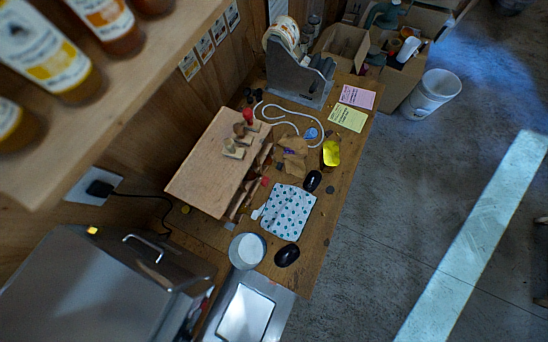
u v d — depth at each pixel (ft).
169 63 1.012
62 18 1.001
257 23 2.663
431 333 4.067
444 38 6.980
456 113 5.992
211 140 1.758
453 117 5.944
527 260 4.490
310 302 4.340
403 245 4.696
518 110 5.954
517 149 5.492
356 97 2.715
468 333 4.046
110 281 1.094
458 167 5.360
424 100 5.153
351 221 4.940
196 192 1.585
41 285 1.099
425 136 5.742
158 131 1.855
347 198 5.156
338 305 4.302
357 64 3.269
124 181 1.732
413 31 4.923
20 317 1.046
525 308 4.165
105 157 1.491
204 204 1.547
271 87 2.774
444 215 4.914
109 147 1.488
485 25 7.356
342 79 2.850
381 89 2.759
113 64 1.002
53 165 0.800
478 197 5.047
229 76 2.560
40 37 0.667
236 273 2.734
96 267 1.123
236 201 1.875
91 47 1.055
